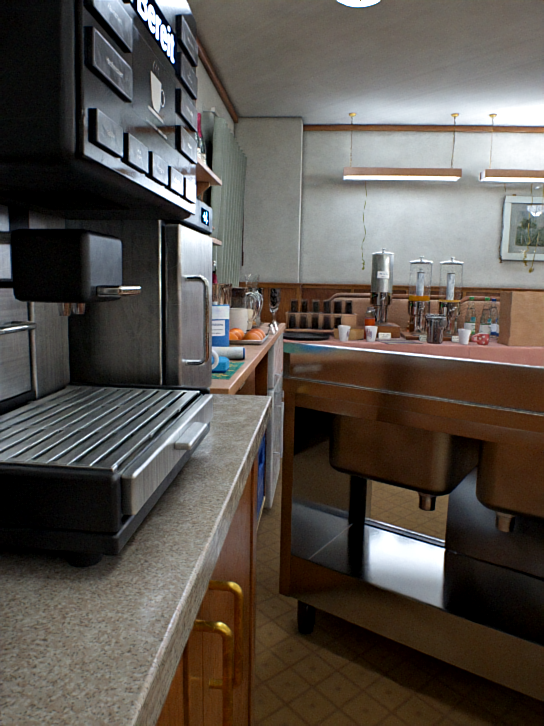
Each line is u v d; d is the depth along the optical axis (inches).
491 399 47.16
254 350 67.67
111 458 16.56
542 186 171.63
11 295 22.94
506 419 45.87
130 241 29.65
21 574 15.32
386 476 59.01
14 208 22.68
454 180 164.74
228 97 150.04
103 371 30.91
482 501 53.32
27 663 11.69
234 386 46.03
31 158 13.84
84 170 14.88
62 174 15.20
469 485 68.86
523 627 55.06
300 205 175.91
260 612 69.15
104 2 14.24
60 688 10.99
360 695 54.96
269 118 167.54
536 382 44.77
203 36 111.90
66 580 15.11
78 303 21.48
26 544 15.38
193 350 33.32
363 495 81.54
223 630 19.75
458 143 172.19
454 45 112.98
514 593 61.40
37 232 18.99
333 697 54.64
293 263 173.51
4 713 10.25
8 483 15.14
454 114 158.63
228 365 51.66
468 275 178.03
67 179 15.97
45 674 11.38
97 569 15.76
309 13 101.19
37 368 25.13
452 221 175.98
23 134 13.63
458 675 57.94
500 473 51.58
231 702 20.24
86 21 13.56
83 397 25.01
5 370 22.68
